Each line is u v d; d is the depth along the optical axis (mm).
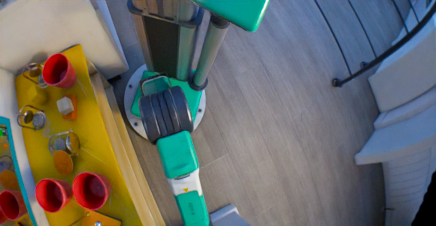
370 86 1148
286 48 1306
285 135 1109
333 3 1439
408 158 514
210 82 1255
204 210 379
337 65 1237
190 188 370
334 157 1013
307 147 1066
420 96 531
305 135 1094
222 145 1122
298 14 1401
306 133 1098
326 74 1221
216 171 1074
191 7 473
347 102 1132
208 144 1130
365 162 854
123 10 1468
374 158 762
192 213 377
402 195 464
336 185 939
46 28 631
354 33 1325
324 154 1033
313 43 1310
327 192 935
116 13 1463
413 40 648
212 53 601
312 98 1172
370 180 878
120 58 1051
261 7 299
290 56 1284
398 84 806
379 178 855
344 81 1060
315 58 1268
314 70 1238
